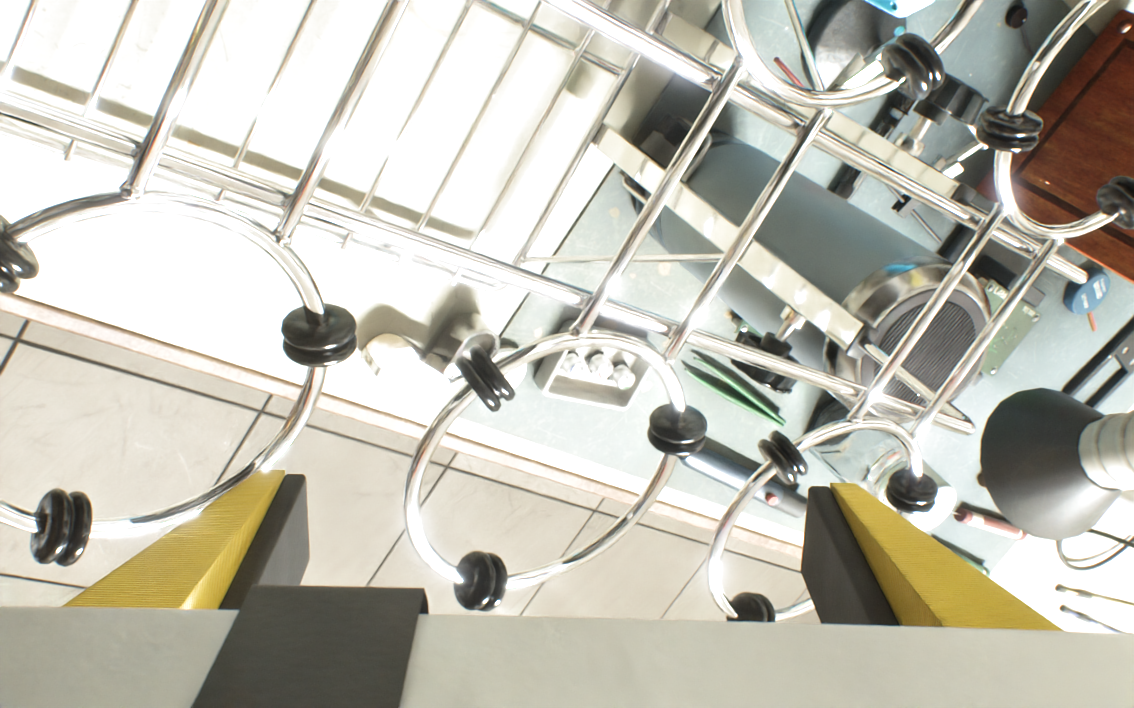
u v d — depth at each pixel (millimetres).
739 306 629
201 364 671
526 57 662
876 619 90
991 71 832
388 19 263
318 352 295
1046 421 803
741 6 304
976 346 430
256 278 659
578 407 823
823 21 730
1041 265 420
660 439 378
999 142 372
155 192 261
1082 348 1071
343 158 644
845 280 546
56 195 585
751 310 613
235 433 1679
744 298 617
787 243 589
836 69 745
